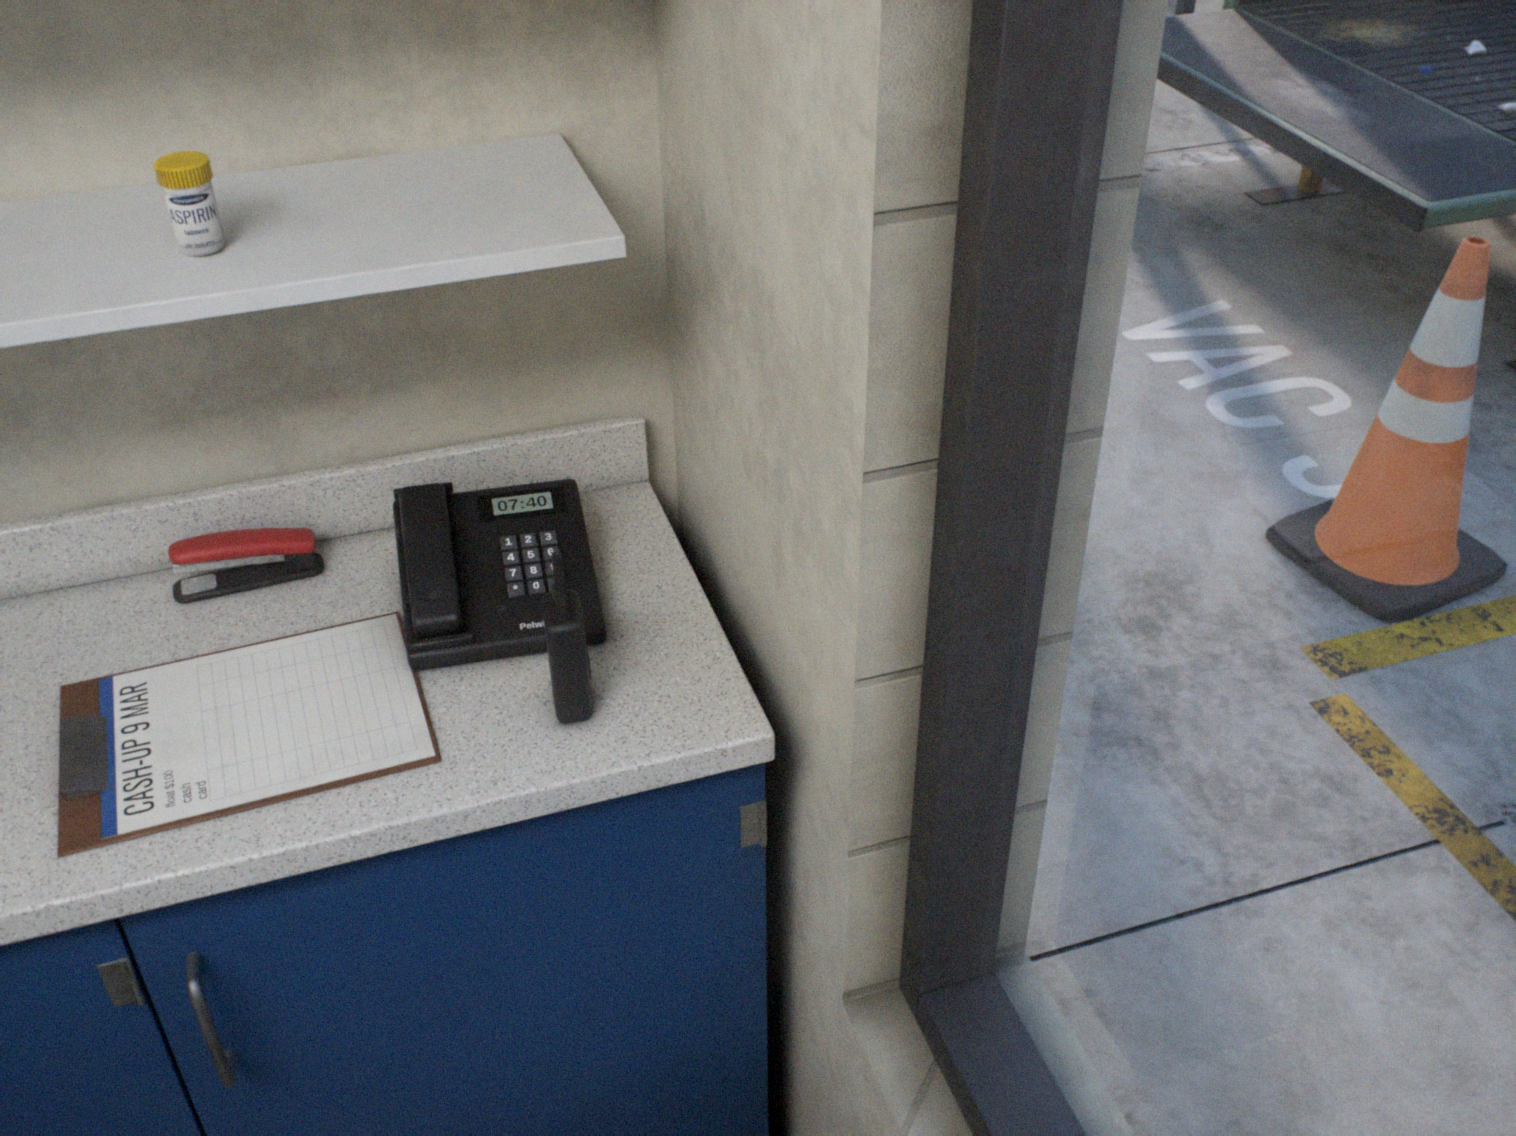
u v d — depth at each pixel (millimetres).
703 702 1372
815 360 1147
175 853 1225
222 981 1326
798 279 1148
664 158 1482
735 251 1302
